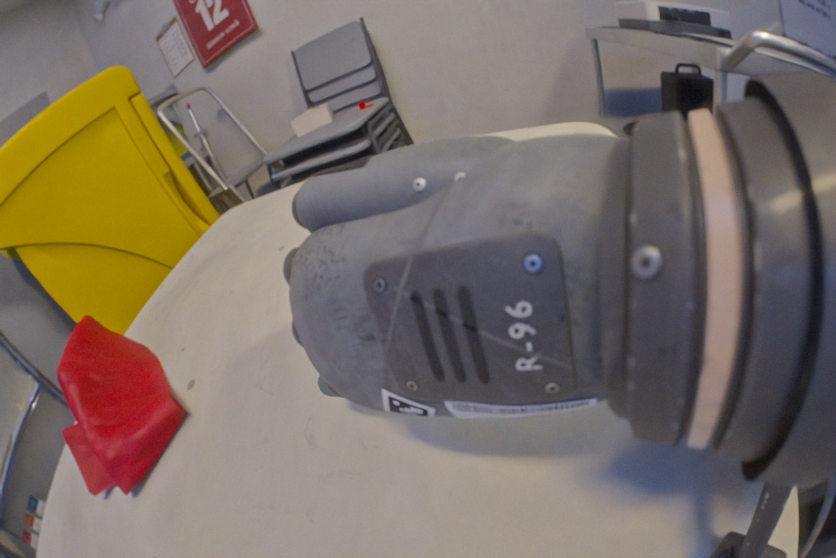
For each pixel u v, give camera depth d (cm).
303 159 95.9
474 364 5.5
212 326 28.0
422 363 6.2
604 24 78.3
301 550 10.7
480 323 5.2
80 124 40.8
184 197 79.0
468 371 5.7
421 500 11.8
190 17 89.7
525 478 11.1
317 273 7.5
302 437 16.0
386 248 6.3
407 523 11.1
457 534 10.1
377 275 6.3
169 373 24.7
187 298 35.6
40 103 54.8
